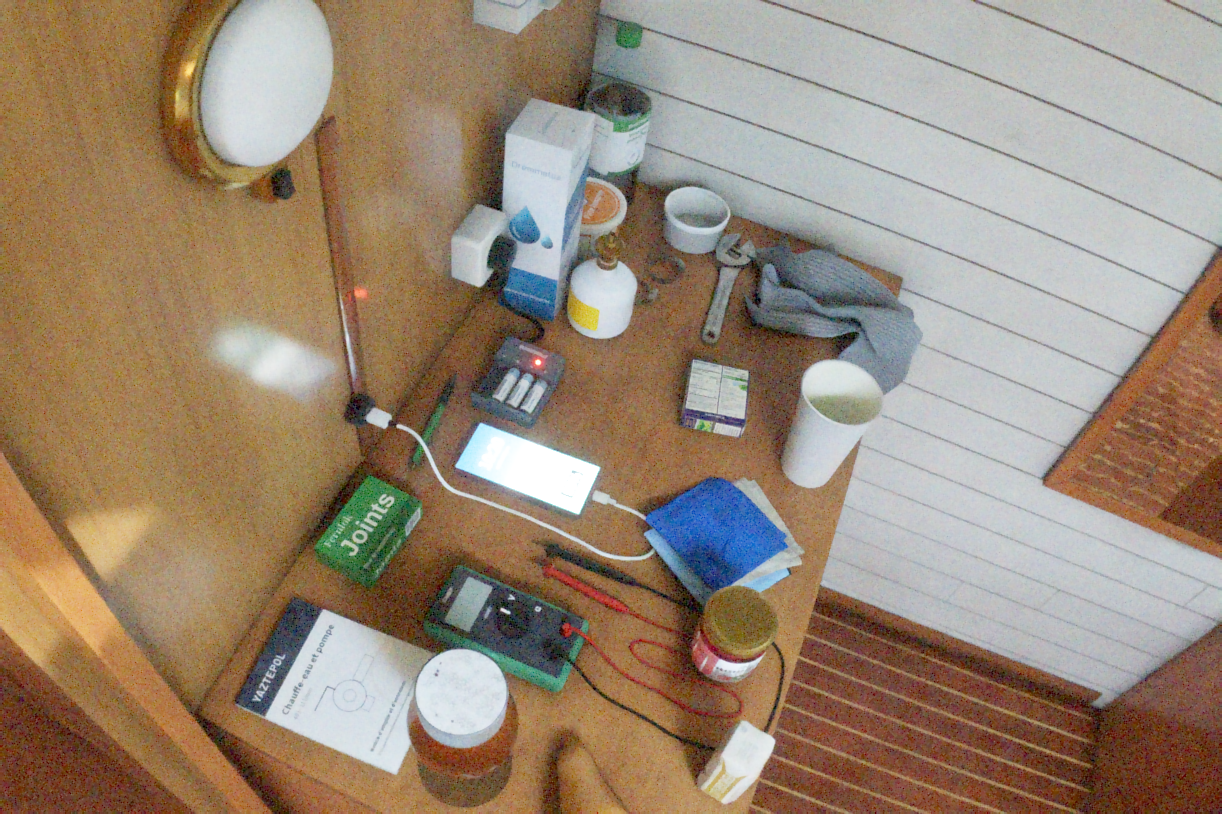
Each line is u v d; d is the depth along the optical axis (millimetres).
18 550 429
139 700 600
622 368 1104
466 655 668
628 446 1033
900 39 1022
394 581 899
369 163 744
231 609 797
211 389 644
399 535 906
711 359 1129
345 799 787
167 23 455
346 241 751
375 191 774
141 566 630
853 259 1278
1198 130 935
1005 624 1755
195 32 461
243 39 478
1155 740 1550
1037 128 1027
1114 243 1088
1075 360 1243
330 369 822
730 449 1046
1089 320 1186
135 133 468
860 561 1786
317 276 735
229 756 900
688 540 941
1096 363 1230
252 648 836
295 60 508
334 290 773
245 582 807
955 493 1540
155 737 713
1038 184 1079
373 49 675
